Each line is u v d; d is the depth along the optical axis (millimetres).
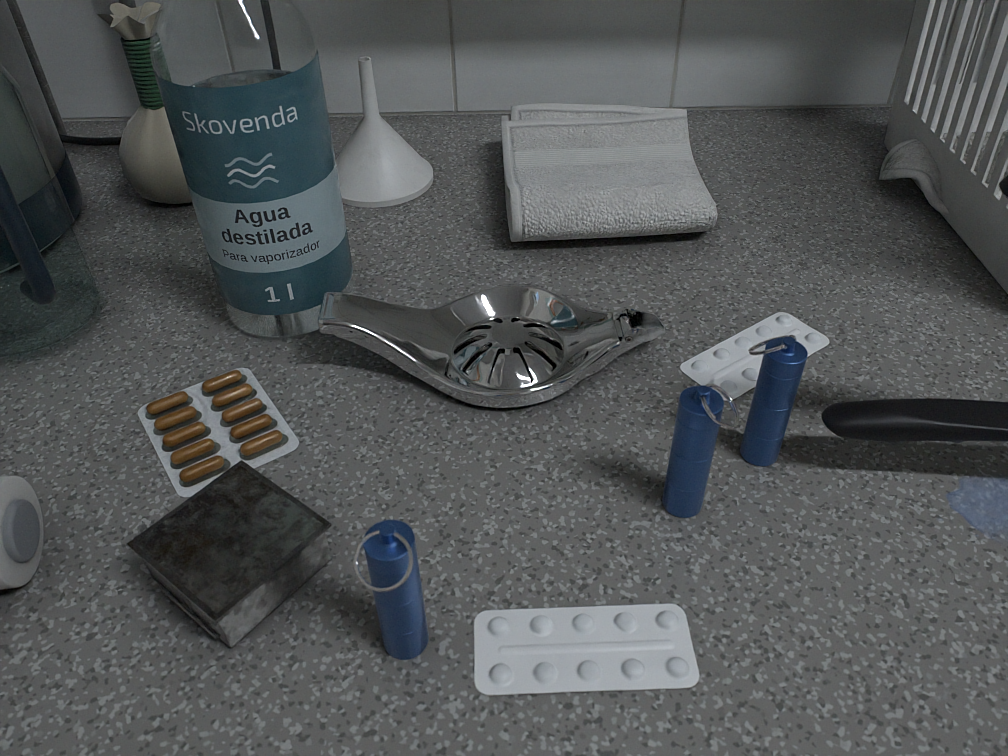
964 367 500
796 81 764
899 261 586
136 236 635
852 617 374
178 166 635
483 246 613
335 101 782
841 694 347
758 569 395
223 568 366
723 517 419
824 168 690
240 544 375
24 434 476
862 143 723
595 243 613
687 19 729
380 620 350
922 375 495
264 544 375
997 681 350
